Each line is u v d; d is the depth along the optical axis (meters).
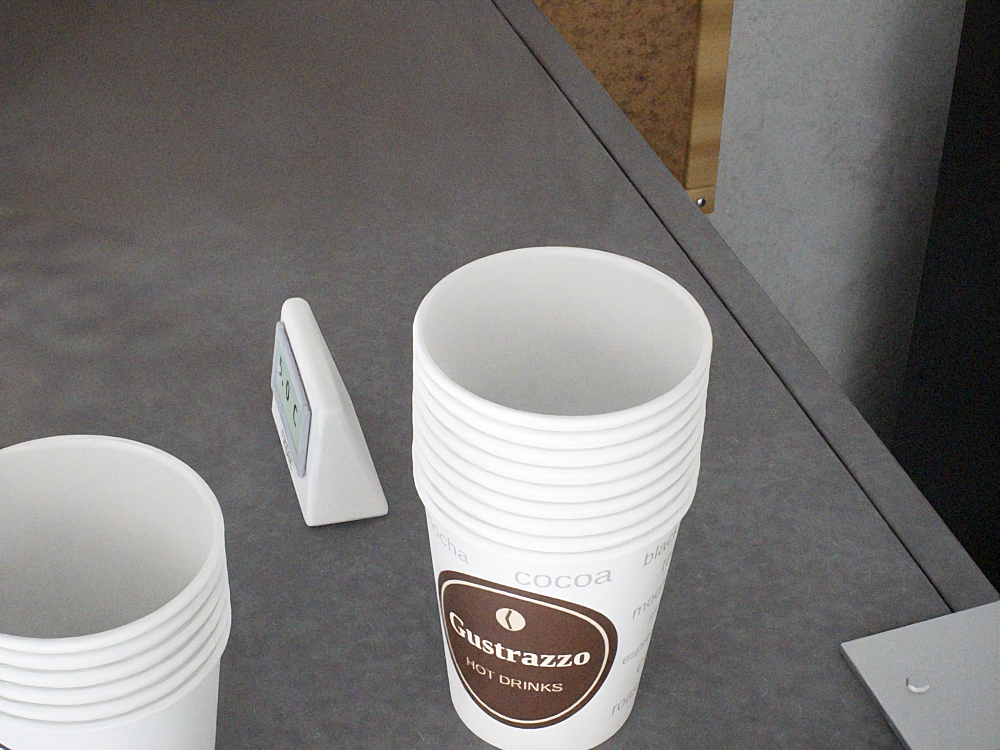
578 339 0.609
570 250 0.595
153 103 0.928
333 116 0.922
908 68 1.390
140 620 0.497
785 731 0.636
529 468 0.545
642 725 0.637
